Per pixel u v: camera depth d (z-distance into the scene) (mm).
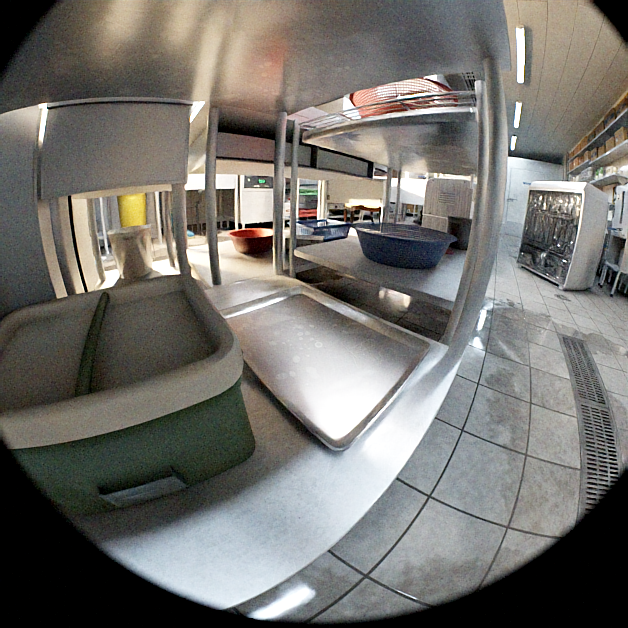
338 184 2521
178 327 184
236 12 169
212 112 541
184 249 620
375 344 419
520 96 1890
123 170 409
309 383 314
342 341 429
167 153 491
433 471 272
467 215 1276
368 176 1485
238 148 794
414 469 287
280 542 82
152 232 2300
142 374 116
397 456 187
